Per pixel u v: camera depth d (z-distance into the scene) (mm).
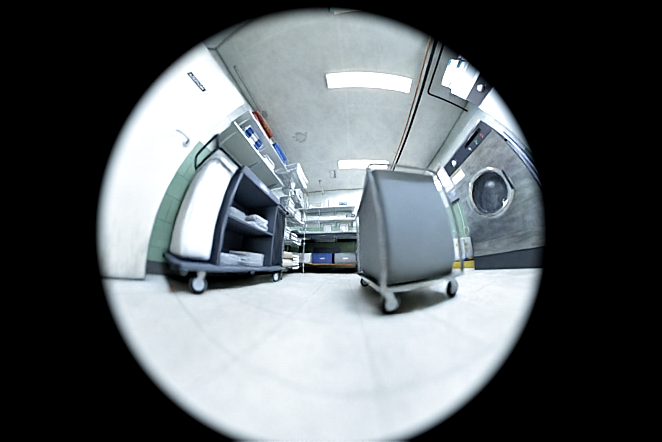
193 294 303
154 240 245
